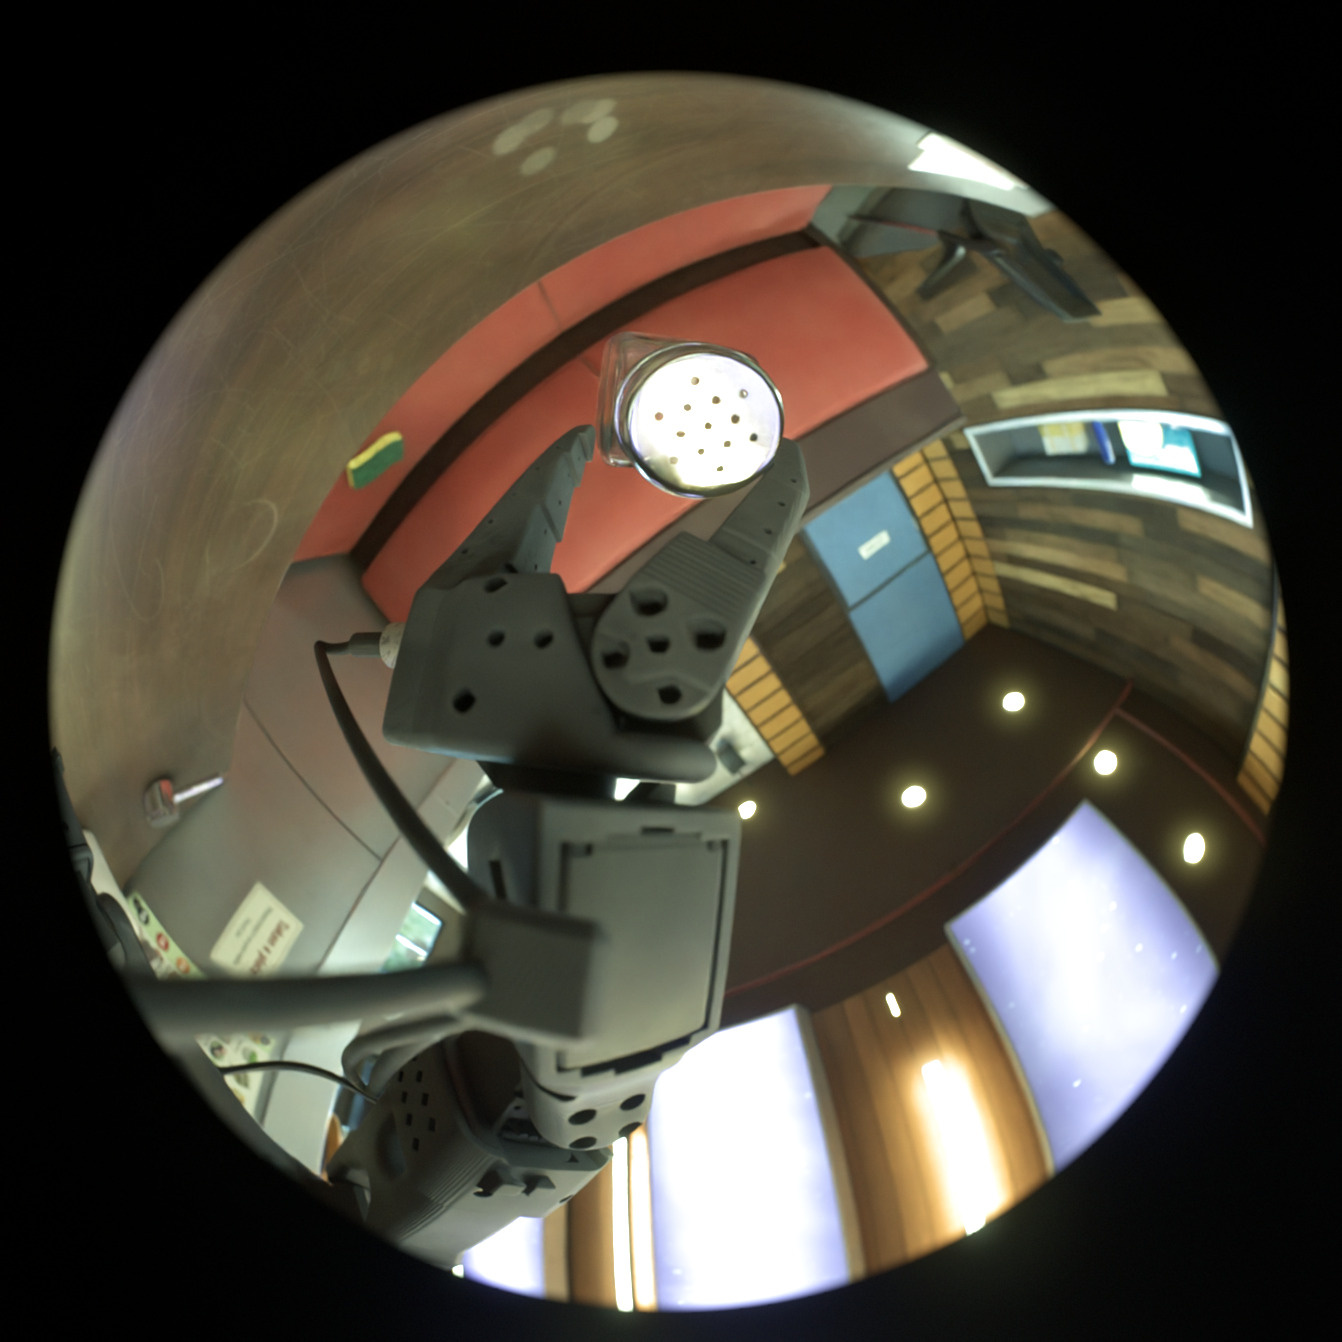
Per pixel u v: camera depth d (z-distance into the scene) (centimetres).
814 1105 79.5
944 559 232.1
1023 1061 40.9
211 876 16.4
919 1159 37.4
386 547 62.3
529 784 6.1
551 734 5.1
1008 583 202.0
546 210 6.8
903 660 264.7
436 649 6.0
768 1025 125.4
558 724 5.1
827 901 190.5
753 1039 122.7
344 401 11.0
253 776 29.0
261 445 8.0
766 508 7.8
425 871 46.9
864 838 207.4
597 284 39.7
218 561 10.1
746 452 7.6
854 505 220.1
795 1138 68.7
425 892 390.7
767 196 23.5
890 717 268.5
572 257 11.6
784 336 49.1
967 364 107.1
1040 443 120.6
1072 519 110.8
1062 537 126.1
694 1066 123.2
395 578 64.3
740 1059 116.3
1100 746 116.1
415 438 50.0
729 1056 120.3
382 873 40.0
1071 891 75.8
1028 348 63.7
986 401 116.1
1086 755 122.0
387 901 37.9
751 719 276.7
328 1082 12.0
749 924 211.8
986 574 221.7
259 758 31.0
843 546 231.2
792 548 232.5
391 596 65.8
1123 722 107.6
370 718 54.9
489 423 58.9
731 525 7.6
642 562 69.9
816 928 180.5
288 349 5.1
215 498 7.2
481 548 7.6
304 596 50.3
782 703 272.5
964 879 140.8
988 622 252.7
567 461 9.0
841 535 228.3
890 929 150.4
